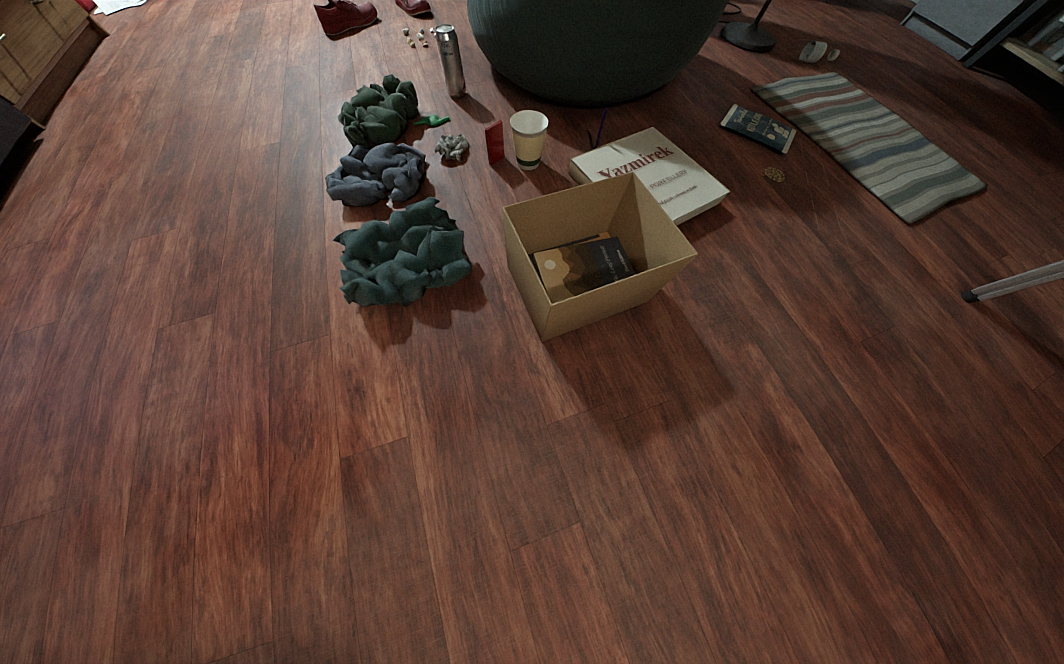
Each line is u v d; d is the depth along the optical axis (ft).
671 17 1.829
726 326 1.705
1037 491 1.342
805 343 1.671
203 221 1.957
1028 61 2.961
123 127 2.411
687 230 2.006
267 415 1.440
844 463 1.401
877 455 1.418
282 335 1.620
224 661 1.050
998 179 2.429
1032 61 2.932
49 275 1.757
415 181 1.958
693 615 1.152
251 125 2.410
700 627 1.135
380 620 1.127
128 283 1.741
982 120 2.870
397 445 1.401
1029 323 1.776
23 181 2.131
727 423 1.475
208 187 2.095
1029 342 1.714
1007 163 2.552
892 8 4.207
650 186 1.987
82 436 1.366
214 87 2.666
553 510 1.304
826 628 1.130
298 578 1.174
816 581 1.199
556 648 1.104
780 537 1.269
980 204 2.262
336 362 1.563
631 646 1.109
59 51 2.678
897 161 2.414
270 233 1.919
